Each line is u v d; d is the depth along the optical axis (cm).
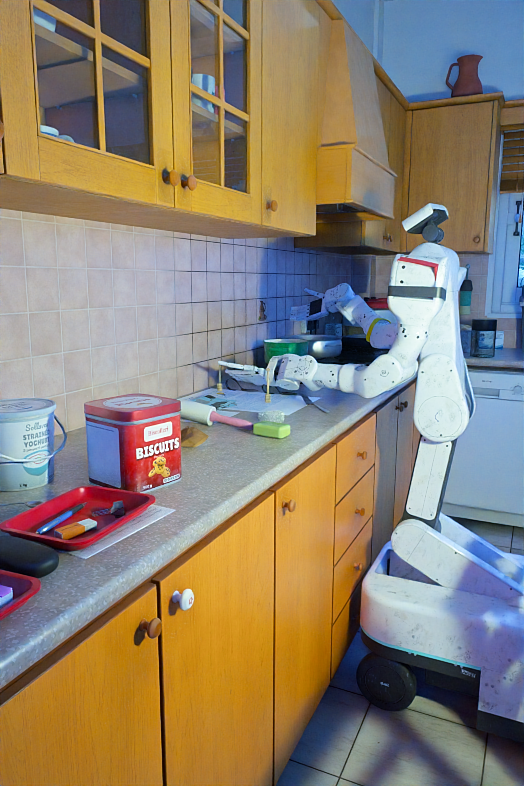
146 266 181.1
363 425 194.7
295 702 154.4
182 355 203.4
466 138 312.1
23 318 139.6
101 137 108.9
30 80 93.1
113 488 110.8
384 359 165.1
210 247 214.6
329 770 163.9
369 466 206.4
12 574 75.4
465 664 170.8
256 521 122.8
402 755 169.1
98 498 105.8
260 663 130.8
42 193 108.9
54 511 99.6
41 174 96.6
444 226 323.7
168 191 128.9
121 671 84.3
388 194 252.9
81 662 76.3
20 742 67.8
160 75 123.1
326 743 173.5
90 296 159.7
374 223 282.8
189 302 204.7
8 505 104.6
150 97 121.2
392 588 185.2
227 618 114.0
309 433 154.0
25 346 140.8
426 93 348.7
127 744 87.0
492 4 327.3
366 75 233.5
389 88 285.7
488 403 305.8
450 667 173.2
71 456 133.8
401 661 179.5
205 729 109.3
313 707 169.1
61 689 73.3
